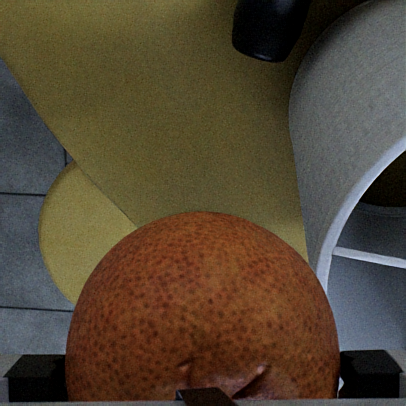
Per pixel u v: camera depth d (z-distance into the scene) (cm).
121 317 11.1
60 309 140.9
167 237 12.2
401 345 27.6
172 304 10.9
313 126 27.1
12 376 12.0
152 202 42.8
